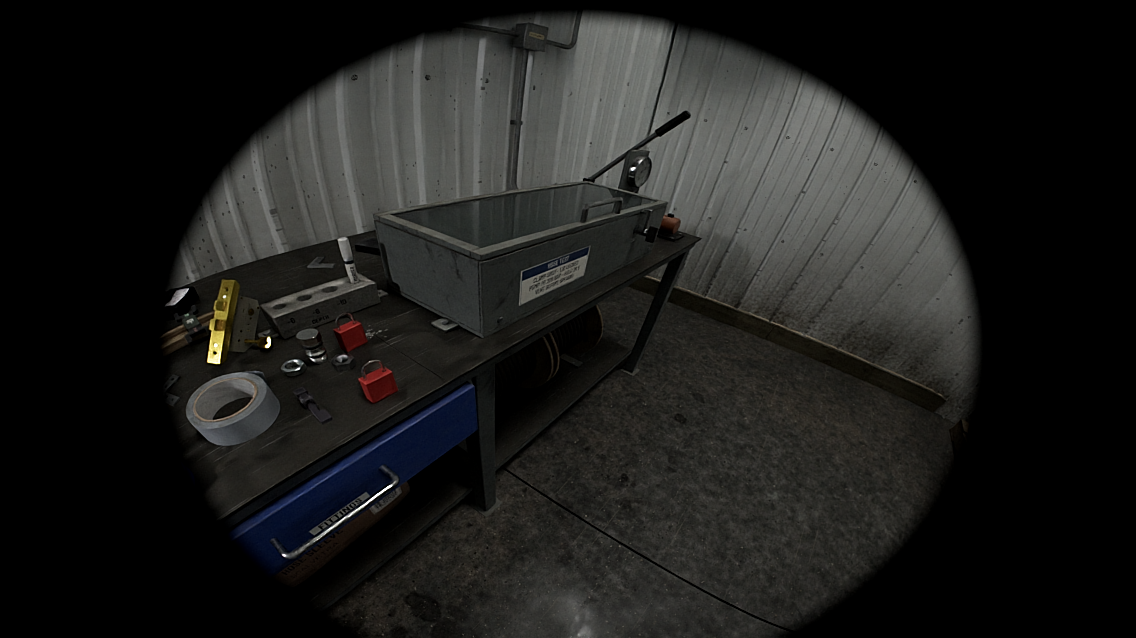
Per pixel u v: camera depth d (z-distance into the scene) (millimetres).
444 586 932
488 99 1047
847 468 1474
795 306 2098
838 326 2011
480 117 1051
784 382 1949
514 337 641
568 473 1312
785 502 1303
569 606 932
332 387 486
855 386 2008
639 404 1661
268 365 500
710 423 1617
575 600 948
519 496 1210
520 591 952
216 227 669
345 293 602
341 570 782
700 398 1751
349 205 917
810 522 1234
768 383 1922
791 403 1805
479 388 652
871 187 1530
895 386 1964
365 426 441
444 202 698
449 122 998
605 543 1107
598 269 848
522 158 1310
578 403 1616
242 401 437
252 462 369
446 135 1019
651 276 2554
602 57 1292
